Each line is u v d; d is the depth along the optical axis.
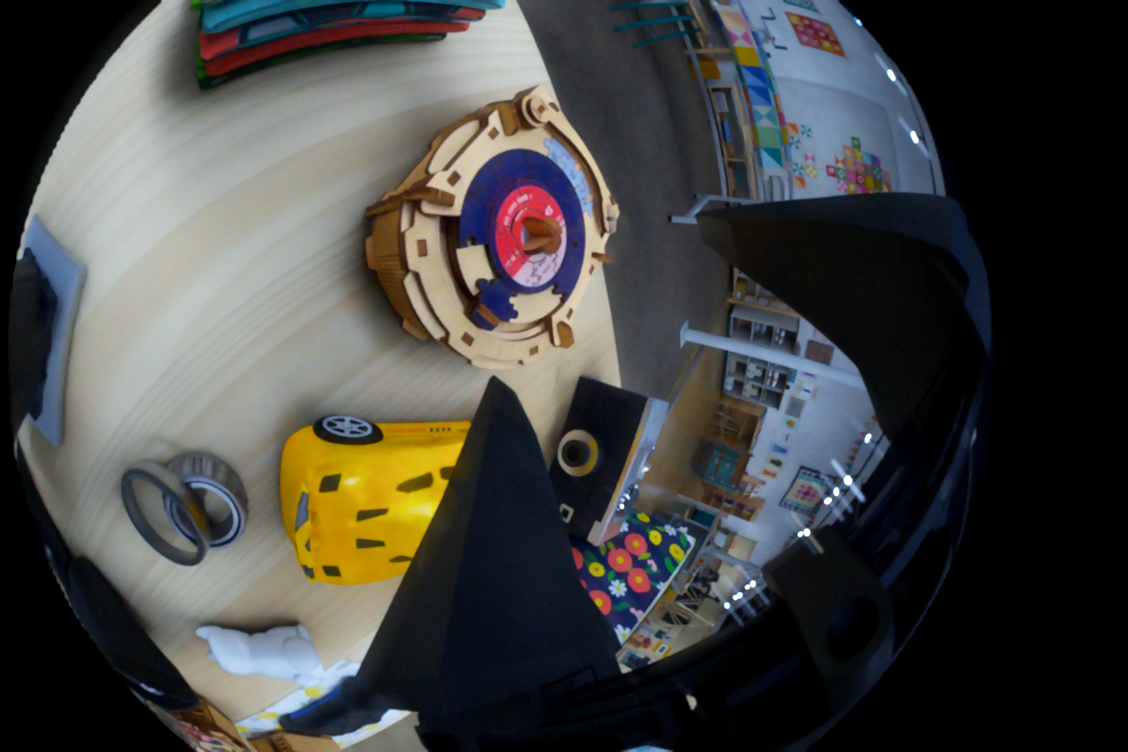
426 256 0.110
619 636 0.195
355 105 0.111
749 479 6.125
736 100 2.376
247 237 0.100
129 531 0.066
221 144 0.078
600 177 0.150
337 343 0.139
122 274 0.062
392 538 0.132
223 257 0.095
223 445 0.108
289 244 0.114
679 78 2.106
